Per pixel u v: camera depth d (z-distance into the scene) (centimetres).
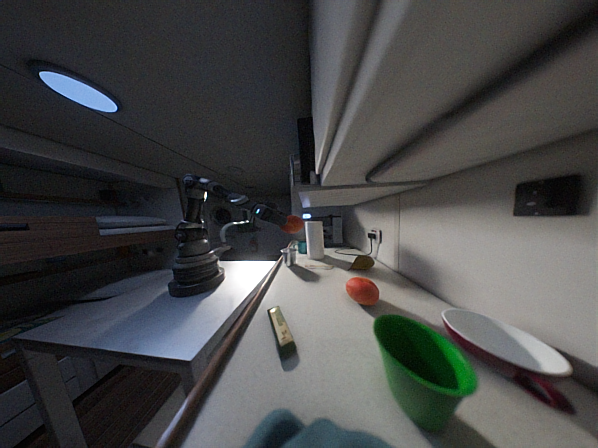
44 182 88.3
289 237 208.4
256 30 27.4
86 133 55.3
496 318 22.5
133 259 126.1
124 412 57.3
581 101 10.0
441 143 12.0
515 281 20.1
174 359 21.8
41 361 29.5
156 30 26.8
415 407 12.3
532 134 14.2
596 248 14.3
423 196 34.7
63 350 25.9
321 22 13.4
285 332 23.0
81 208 102.2
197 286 41.5
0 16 24.2
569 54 5.9
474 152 18.0
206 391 16.3
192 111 46.7
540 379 13.5
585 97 9.7
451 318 23.0
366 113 10.3
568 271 15.9
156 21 25.6
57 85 34.3
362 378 16.8
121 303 38.2
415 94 8.8
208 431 13.2
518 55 6.8
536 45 6.4
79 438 33.4
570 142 15.3
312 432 11.7
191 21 25.8
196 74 35.1
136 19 25.2
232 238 212.2
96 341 25.9
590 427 12.4
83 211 103.0
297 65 34.0
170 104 43.6
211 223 168.6
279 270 53.5
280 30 27.6
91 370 64.2
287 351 20.1
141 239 87.0
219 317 30.9
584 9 5.3
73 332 28.4
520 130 13.4
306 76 36.8
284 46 30.2
